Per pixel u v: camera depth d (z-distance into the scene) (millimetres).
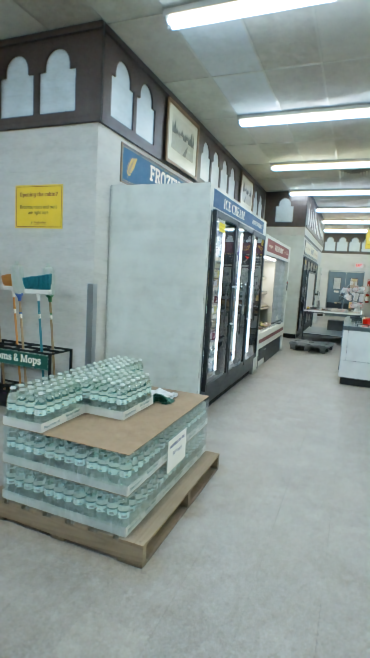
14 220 4469
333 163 7673
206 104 5552
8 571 1964
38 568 1995
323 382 6143
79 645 1598
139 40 4128
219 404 4767
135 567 2041
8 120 4346
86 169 4072
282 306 8680
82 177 4098
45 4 3652
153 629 1690
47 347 4292
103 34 3862
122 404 2483
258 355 6846
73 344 4333
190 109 5756
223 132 6575
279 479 3040
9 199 4467
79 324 4280
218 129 6457
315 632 1722
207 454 3106
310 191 10155
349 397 5398
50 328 4144
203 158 6561
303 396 5316
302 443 3751
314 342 9187
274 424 4207
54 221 4268
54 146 4186
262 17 3654
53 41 4050
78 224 4168
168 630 1690
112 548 2087
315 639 1688
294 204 10500
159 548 2193
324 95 5088
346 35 3843
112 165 4266
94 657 1552
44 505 2252
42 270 3986
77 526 2157
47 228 4309
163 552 2164
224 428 4011
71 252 4232
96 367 2926
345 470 3253
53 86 4120
